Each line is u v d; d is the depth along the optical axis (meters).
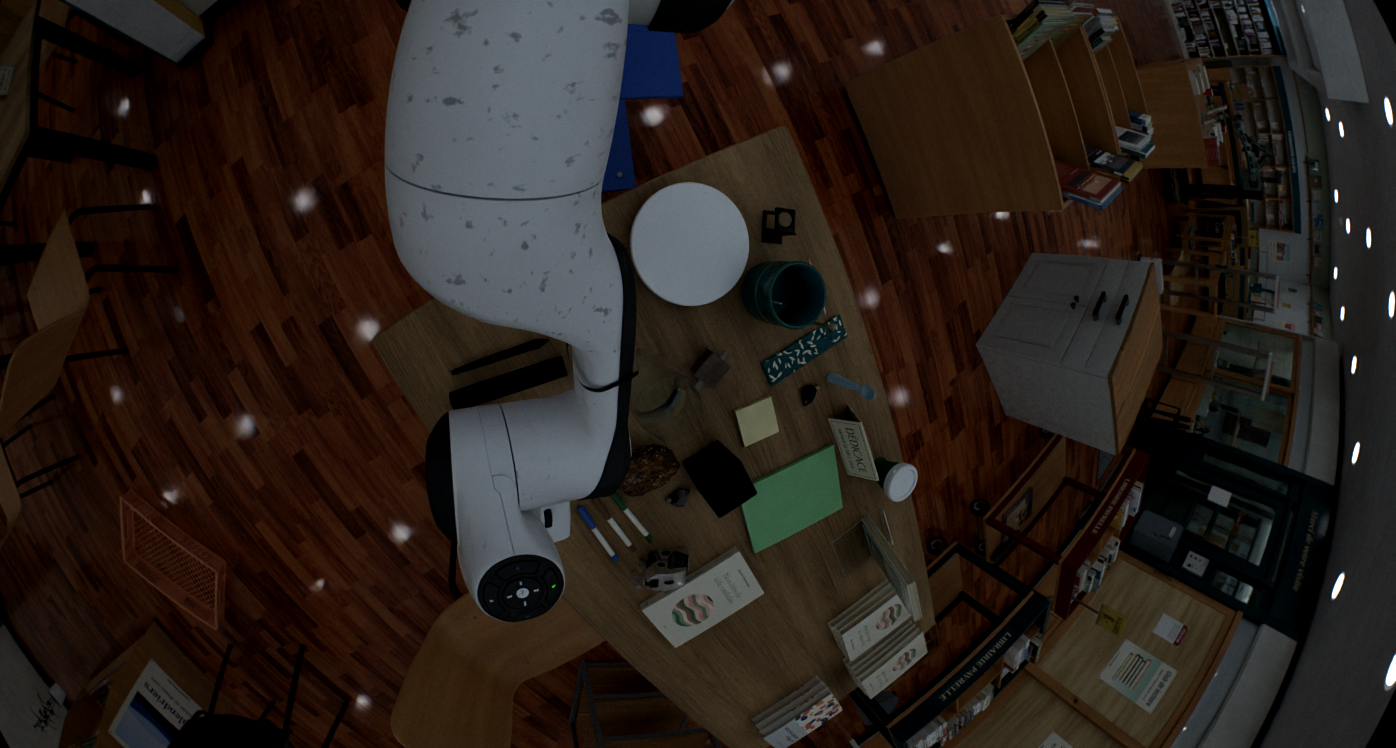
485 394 0.642
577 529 0.771
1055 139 1.120
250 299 1.040
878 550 0.930
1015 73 0.885
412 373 0.629
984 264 1.989
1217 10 2.180
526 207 0.168
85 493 0.745
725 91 1.414
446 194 0.153
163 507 0.969
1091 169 1.083
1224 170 3.094
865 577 1.056
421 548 1.398
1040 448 2.563
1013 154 1.056
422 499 1.370
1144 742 1.285
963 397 2.116
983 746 2.140
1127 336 1.366
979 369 2.121
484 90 0.130
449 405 0.658
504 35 0.120
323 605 1.293
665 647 0.896
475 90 0.129
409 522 1.367
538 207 0.171
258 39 0.821
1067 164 1.089
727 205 0.700
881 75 1.323
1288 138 2.063
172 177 0.809
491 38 0.119
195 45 0.669
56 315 0.412
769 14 1.391
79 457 0.725
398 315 1.238
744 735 1.080
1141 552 2.497
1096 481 3.203
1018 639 1.474
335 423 1.223
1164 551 2.258
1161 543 2.284
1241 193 2.071
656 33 0.669
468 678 0.979
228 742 0.638
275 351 1.106
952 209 1.409
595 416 0.336
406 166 0.147
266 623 1.204
